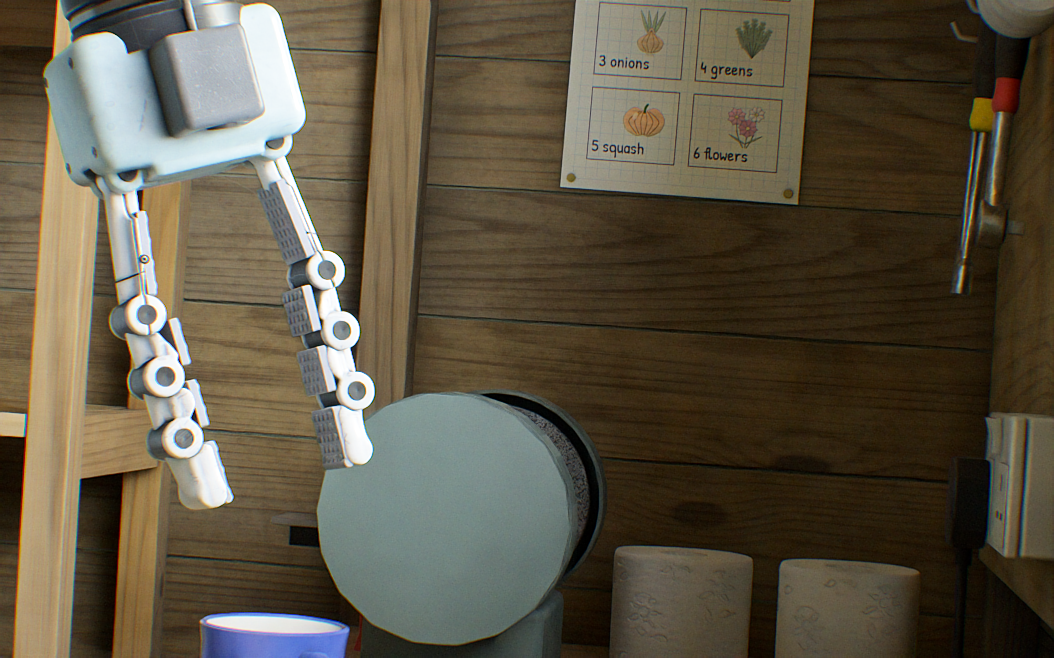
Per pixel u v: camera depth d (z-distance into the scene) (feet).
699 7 6.448
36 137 6.672
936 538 6.358
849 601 5.667
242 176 6.613
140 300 2.661
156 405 2.682
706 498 6.433
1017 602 6.185
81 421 5.567
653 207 6.463
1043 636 6.065
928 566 6.360
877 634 5.672
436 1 6.488
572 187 6.480
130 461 6.063
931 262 6.373
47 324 5.491
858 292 6.394
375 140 6.407
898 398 6.377
